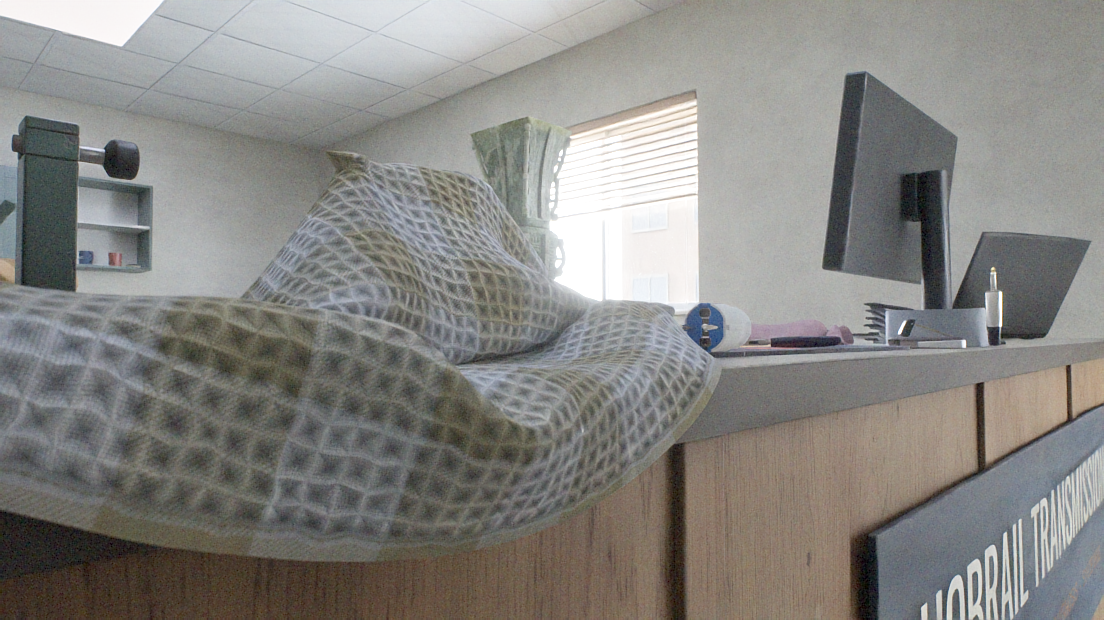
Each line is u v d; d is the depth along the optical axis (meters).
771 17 3.060
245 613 0.208
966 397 0.777
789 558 0.460
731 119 3.190
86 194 4.817
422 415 0.186
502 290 0.337
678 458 0.365
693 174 3.361
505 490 0.209
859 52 2.786
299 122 5.288
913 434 0.645
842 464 0.526
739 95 3.163
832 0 2.868
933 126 1.291
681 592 0.362
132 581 0.187
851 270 1.096
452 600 0.262
